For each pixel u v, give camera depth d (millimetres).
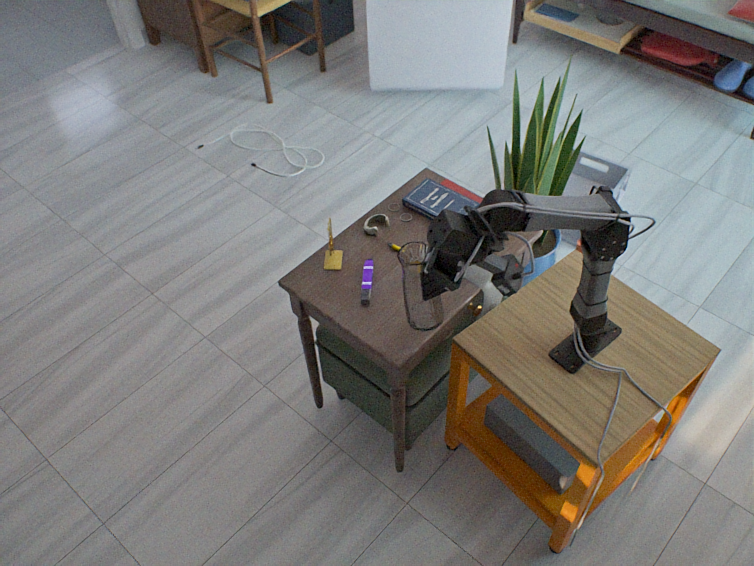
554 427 1509
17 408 2194
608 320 1683
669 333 1666
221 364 2287
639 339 1657
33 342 2364
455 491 1980
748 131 3039
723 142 2993
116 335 2376
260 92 3320
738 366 2237
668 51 3128
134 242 2671
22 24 3802
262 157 2995
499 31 2985
